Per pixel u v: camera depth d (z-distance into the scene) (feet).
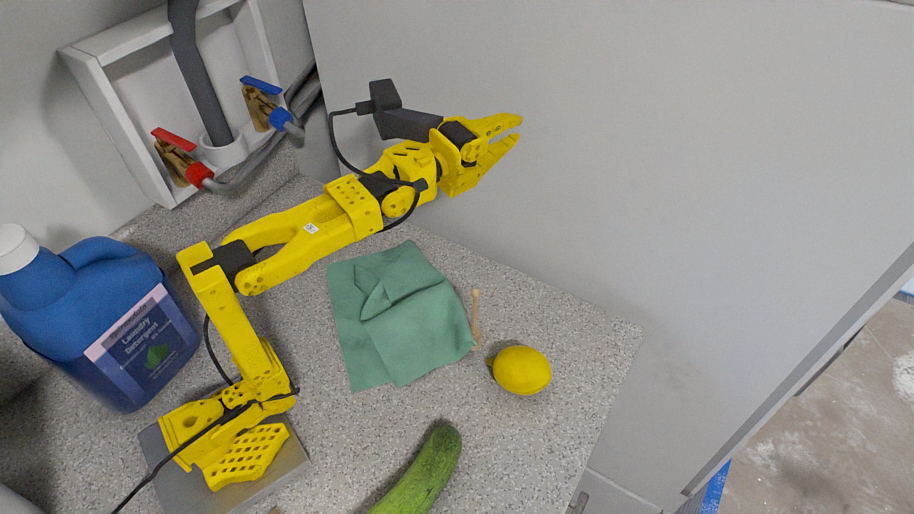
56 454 1.914
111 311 1.729
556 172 2.067
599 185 1.994
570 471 1.835
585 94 1.780
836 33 1.306
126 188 2.185
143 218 2.248
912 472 4.719
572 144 1.940
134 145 1.963
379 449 1.899
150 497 1.807
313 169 3.136
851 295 1.731
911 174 1.416
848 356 5.493
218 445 1.727
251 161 2.364
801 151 1.526
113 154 2.084
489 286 2.384
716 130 1.619
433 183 1.562
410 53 2.081
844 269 1.686
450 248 2.544
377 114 1.655
